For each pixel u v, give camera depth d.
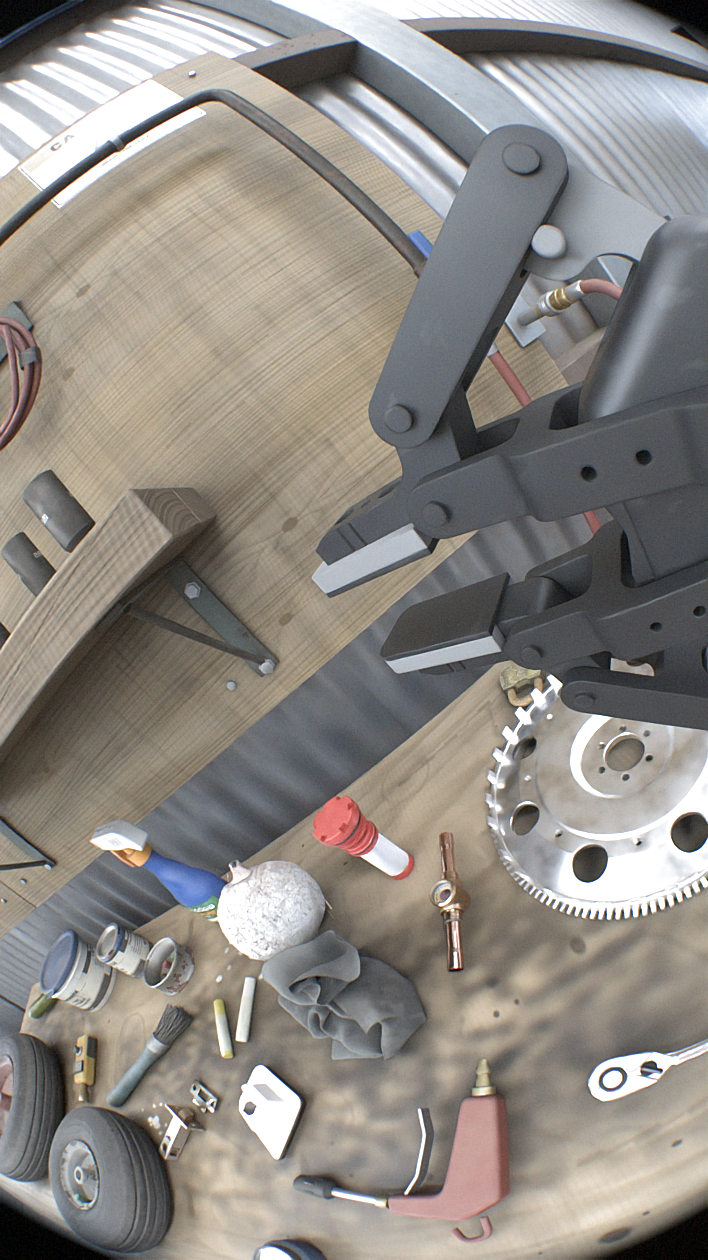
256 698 0.536
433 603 0.125
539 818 0.329
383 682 0.701
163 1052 0.334
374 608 0.532
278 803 0.732
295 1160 0.168
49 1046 0.422
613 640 0.074
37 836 0.534
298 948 0.325
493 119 0.348
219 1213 0.105
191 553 0.471
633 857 0.244
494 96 0.325
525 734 0.417
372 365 0.447
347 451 0.472
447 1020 0.250
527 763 0.384
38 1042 0.379
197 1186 0.141
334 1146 0.175
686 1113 0.077
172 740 0.531
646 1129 0.085
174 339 0.395
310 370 0.437
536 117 0.421
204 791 0.698
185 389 0.416
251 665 0.516
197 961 0.472
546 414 0.069
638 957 0.201
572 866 0.277
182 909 0.594
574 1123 0.119
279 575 0.498
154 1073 0.313
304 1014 0.316
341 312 0.421
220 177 0.330
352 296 0.417
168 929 0.570
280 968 0.319
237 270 0.382
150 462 0.432
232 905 0.371
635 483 0.053
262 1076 0.263
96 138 0.253
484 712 0.526
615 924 0.234
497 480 0.070
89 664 0.481
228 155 0.318
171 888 0.459
